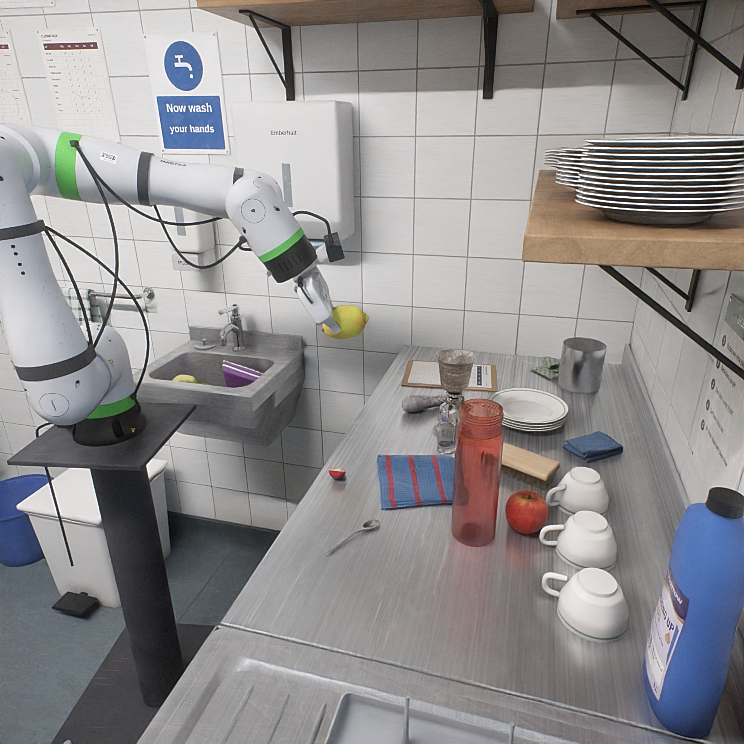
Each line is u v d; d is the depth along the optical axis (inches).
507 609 29.97
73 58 64.53
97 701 64.39
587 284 58.89
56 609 74.99
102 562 73.46
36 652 71.07
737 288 30.70
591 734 23.86
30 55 65.97
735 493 21.51
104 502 53.04
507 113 54.91
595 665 26.93
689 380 37.42
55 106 67.37
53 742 60.36
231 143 63.46
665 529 35.90
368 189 61.24
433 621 29.26
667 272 46.66
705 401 33.31
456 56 54.28
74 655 70.53
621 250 21.11
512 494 35.88
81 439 49.77
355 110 58.57
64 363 40.34
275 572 32.54
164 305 74.18
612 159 23.16
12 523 80.81
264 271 68.37
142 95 64.16
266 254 41.90
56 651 71.13
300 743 23.78
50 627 74.51
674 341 42.19
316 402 73.57
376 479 41.06
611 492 39.50
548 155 50.03
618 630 27.97
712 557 20.91
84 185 42.40
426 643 28.03
